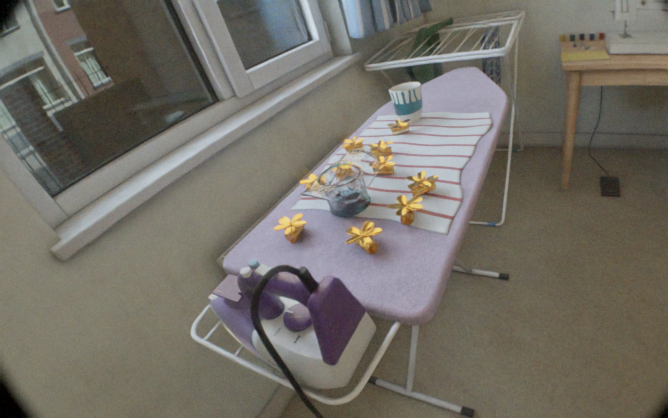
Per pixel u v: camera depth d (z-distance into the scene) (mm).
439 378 1130
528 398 990
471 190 577
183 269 799
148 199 683
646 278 1200
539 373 1045
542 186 1846
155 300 741
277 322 390
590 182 1763
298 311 385
